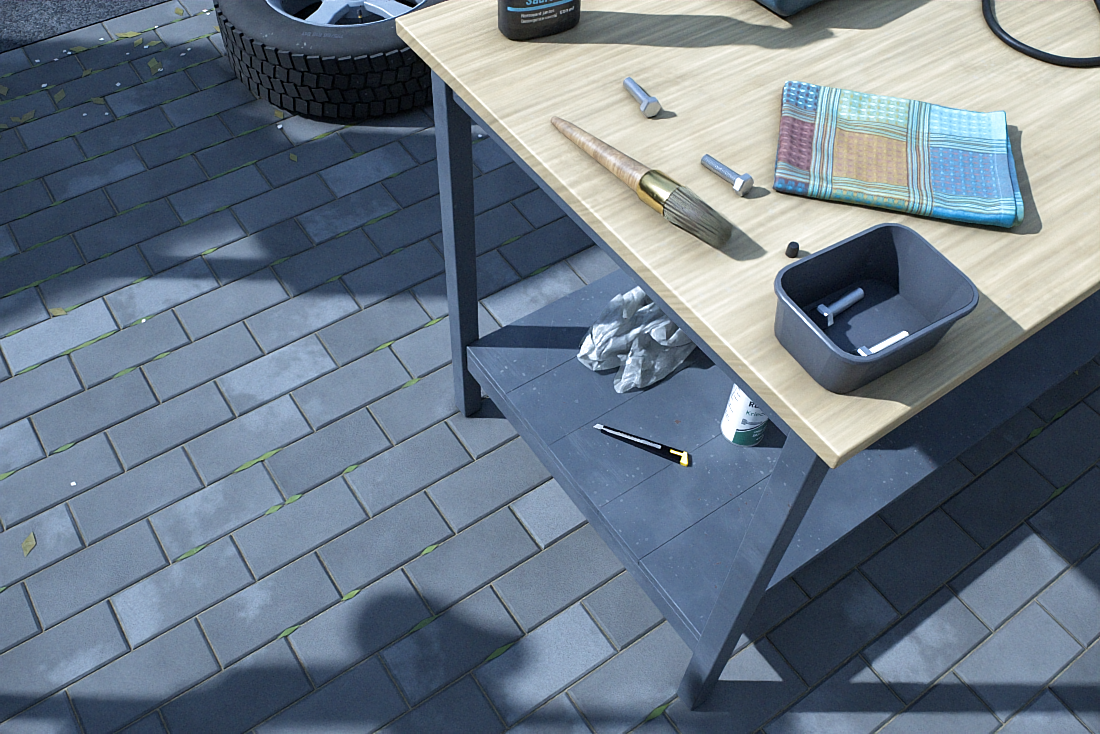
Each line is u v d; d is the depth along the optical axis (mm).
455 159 1192
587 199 885
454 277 1367
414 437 1620
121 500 1525
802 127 942
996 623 1446
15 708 1317
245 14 2042
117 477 1552
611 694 1361
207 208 1943
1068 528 1552
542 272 1865
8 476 1546
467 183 1236
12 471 1551
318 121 2126
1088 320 1568
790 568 1273
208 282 1819
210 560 1467
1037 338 1540
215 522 1508
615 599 1451
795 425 752
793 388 758
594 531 1522
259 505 1529
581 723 1335
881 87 1009
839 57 1040
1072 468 1626
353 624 1412
